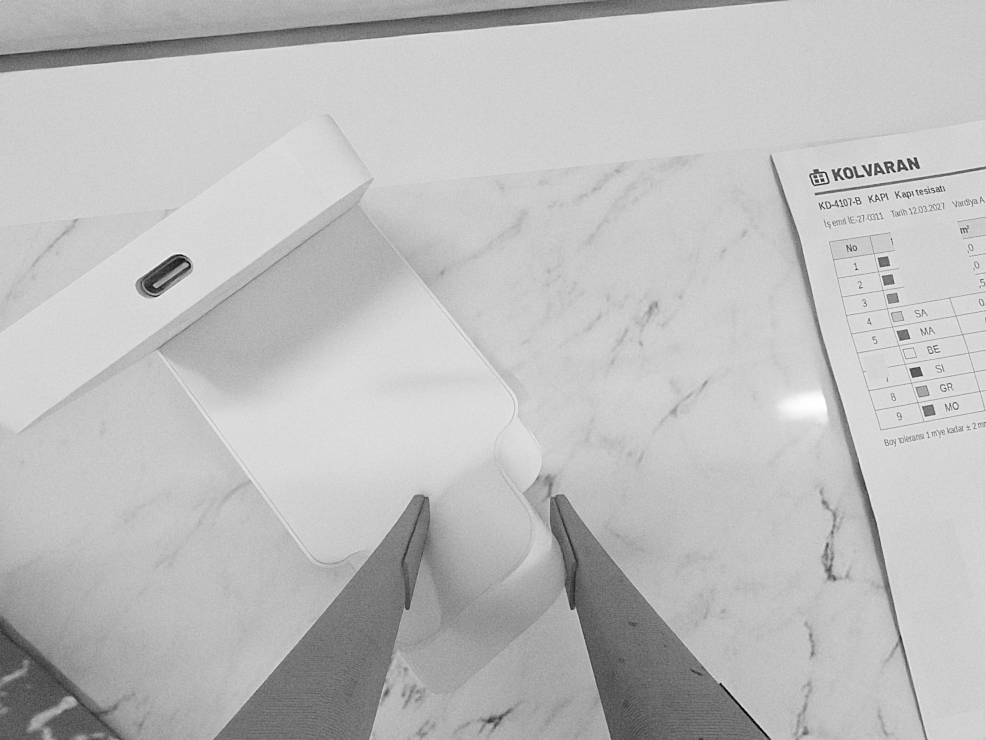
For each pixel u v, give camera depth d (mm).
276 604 148
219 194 69
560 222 167
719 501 156
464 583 97
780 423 160
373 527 126
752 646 150
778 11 184
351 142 173
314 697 58
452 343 134
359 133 174
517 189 169
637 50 181
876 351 161
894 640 151
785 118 178
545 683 147
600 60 180
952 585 152
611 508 155
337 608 75
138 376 157
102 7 154
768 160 173
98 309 68
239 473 153
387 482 128
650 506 155
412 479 128
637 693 59
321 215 80
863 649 150
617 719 60
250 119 173
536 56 179
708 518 155
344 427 130
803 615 151
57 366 68
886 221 166
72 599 147
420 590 103
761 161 172
